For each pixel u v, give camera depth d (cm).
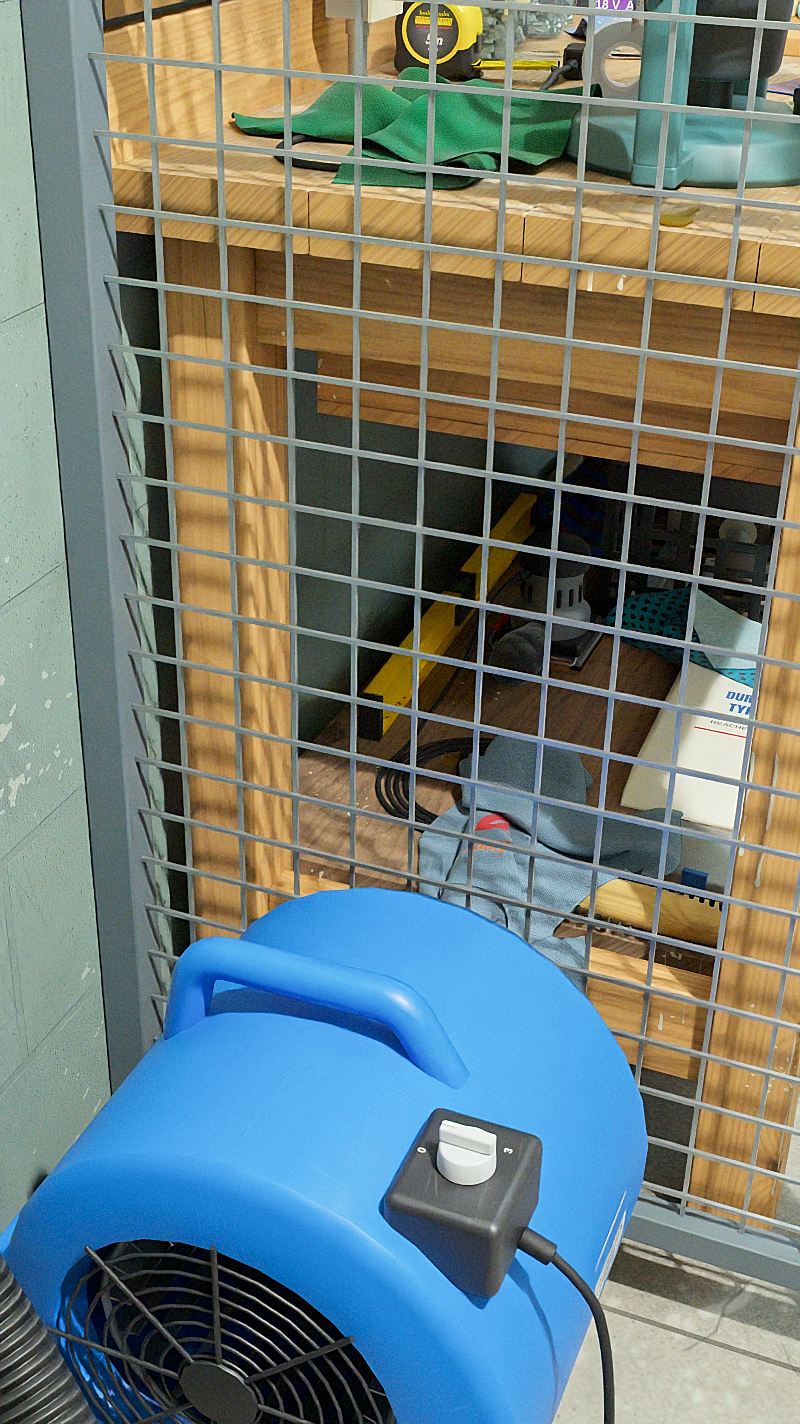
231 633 143.0
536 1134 113.2
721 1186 150.3
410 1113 108.0
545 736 182.4
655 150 115.7
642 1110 126.9
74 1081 151.6
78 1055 151.3
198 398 133.7
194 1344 139.0
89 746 139.9
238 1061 110.6
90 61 114.2
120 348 123.3
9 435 121.5
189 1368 109.2
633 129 123.1
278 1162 102.3
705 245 109.5
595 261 112.7
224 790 151.2
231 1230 102.2
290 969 112.3
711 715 118.7
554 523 116.9
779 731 117.2
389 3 147.5
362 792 171.9
